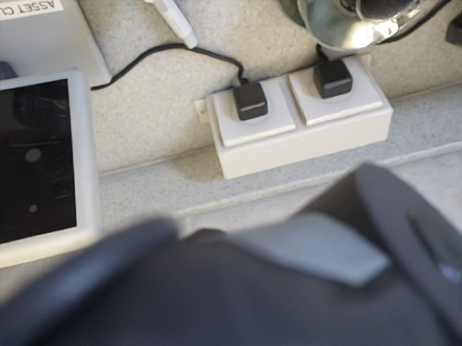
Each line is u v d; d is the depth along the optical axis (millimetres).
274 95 508
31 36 425
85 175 318
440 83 609
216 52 499
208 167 605
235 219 574
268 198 585
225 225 572
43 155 326
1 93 354
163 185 601
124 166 628
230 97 520
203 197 576
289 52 518
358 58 530
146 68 499
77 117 340
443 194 544
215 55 490
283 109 492
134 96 528
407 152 560
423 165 573
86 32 431
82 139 332
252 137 479
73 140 330
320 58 503
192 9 453
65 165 321
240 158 493
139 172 623
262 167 514
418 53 558
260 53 511
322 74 479
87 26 431
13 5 400
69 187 313
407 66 572
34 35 424
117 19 448
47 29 421
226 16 466
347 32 419
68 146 328
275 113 490
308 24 396
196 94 543
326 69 482
